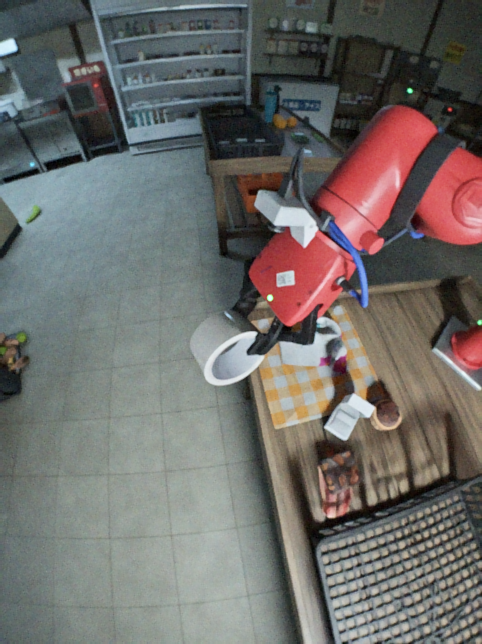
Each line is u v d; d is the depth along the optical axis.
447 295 0.716
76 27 2.042
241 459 1.083
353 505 0.413
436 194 0.163
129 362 1.359
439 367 0.575
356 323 0.656
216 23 2.223
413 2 2.141
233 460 1.080
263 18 2.335
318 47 2.595
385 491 0.423
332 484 0.415
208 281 1.692
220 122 1.483
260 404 0.511
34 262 1.876
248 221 1.742
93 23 2.058
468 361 0.553
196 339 0.307
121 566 0.797
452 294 0.719
